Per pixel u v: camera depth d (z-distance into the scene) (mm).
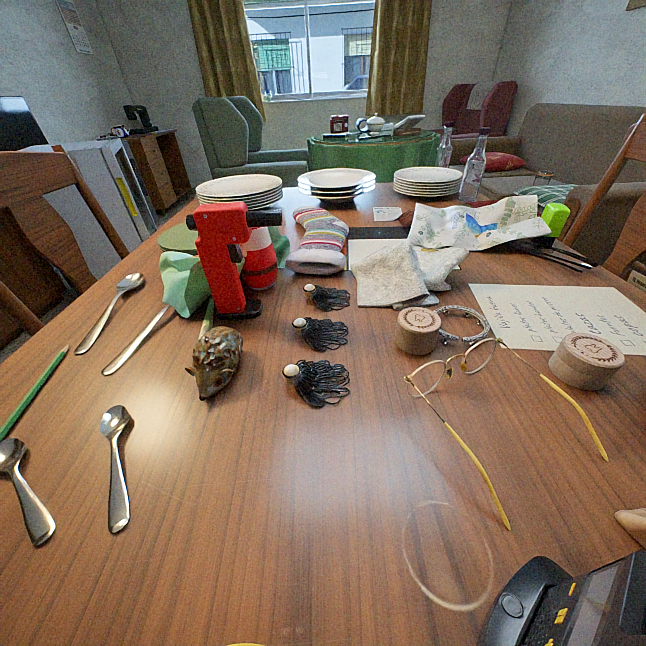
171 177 3733
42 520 220
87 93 2692
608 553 192
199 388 296
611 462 237
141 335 385
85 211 1519
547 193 1656
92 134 2730
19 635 174
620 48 1883
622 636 90
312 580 188
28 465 258
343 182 871
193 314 429
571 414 273
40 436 280
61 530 217
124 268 561
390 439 262
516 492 223
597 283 445
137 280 510
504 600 159
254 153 2562
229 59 2986
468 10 2920
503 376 312
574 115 2070
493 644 146
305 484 235
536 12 2579
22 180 646
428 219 605
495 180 2183
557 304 407
